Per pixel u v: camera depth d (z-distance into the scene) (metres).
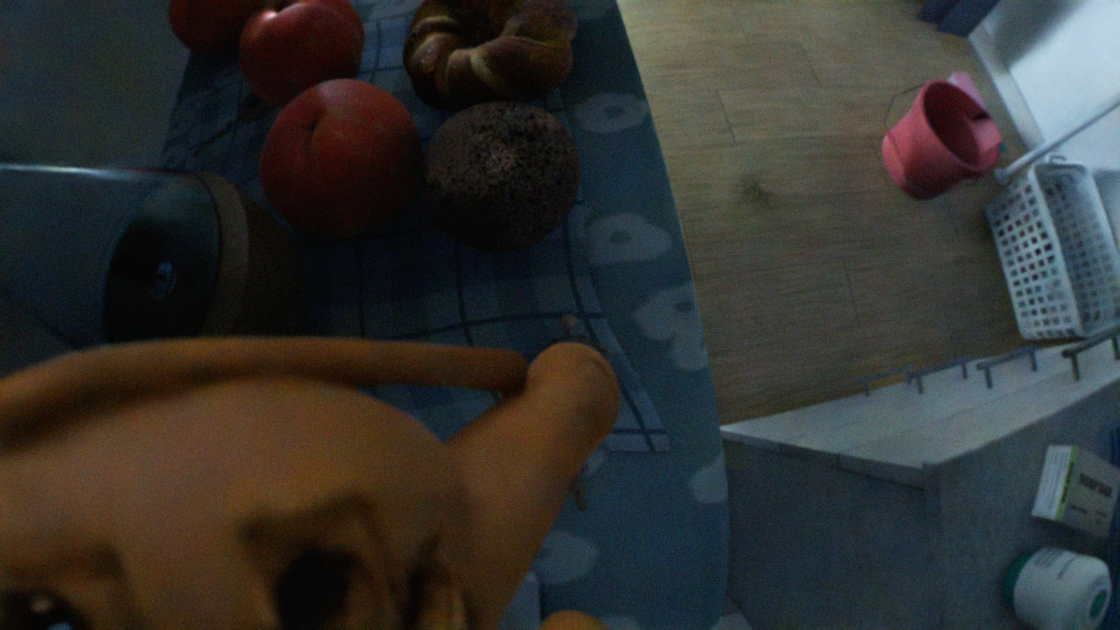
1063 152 0.978
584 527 0.210
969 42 1.238
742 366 1.080
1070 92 0.868
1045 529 0.235
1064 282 0.816
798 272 1.113
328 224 0.195
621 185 0.239
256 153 0.259
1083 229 0.963
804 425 0.704
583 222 0.236
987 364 0.514
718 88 1.222
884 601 0.331
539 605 0.197
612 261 0.232
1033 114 1.067
